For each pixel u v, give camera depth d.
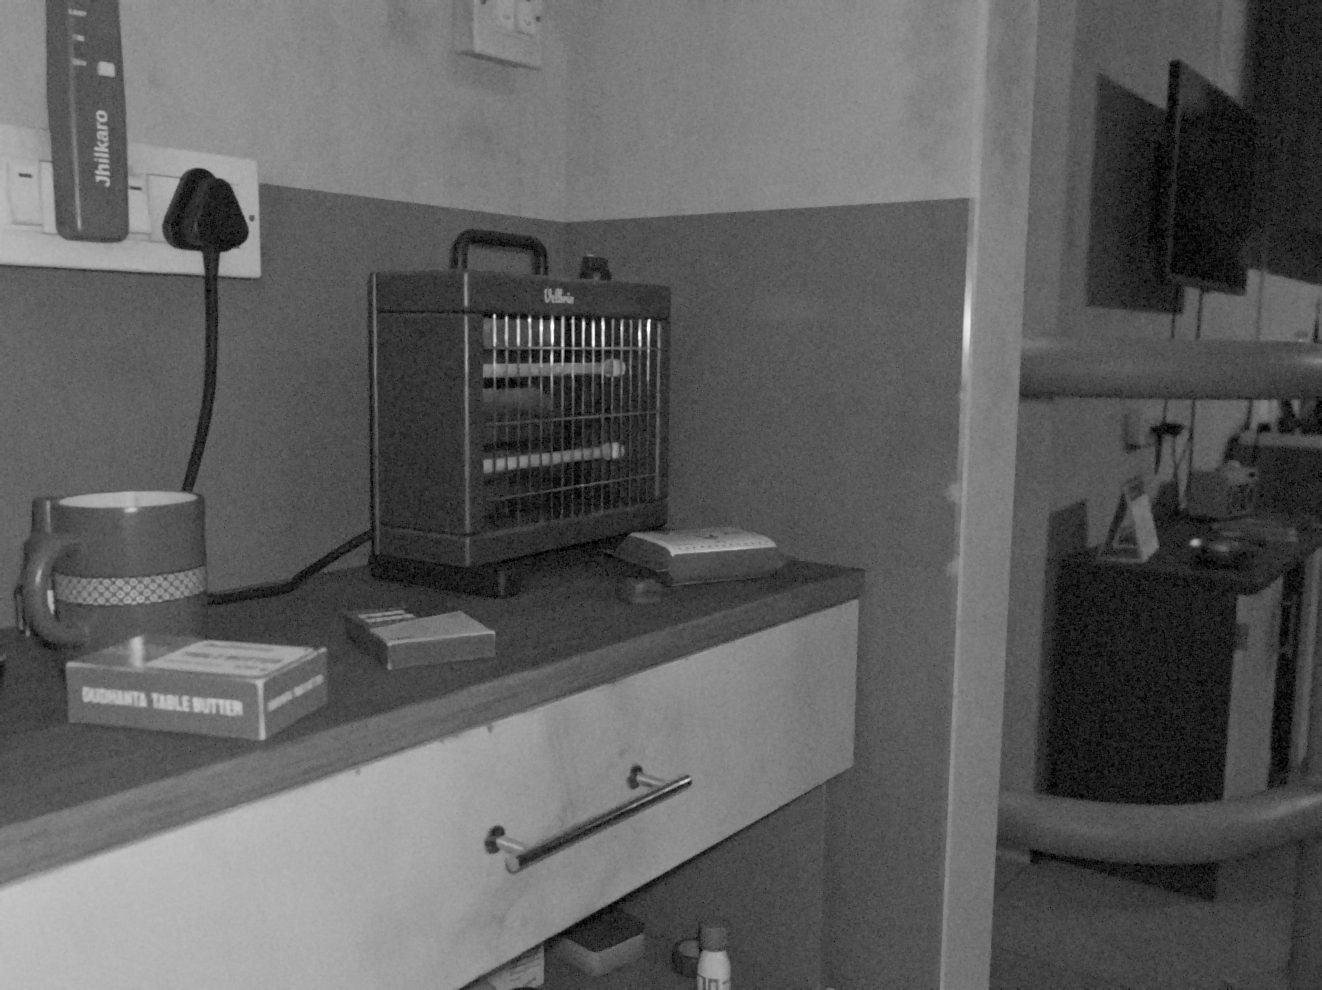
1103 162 2.458
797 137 1.031
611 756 0.768
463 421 0.867
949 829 1.009
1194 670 2.285
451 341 0.866
